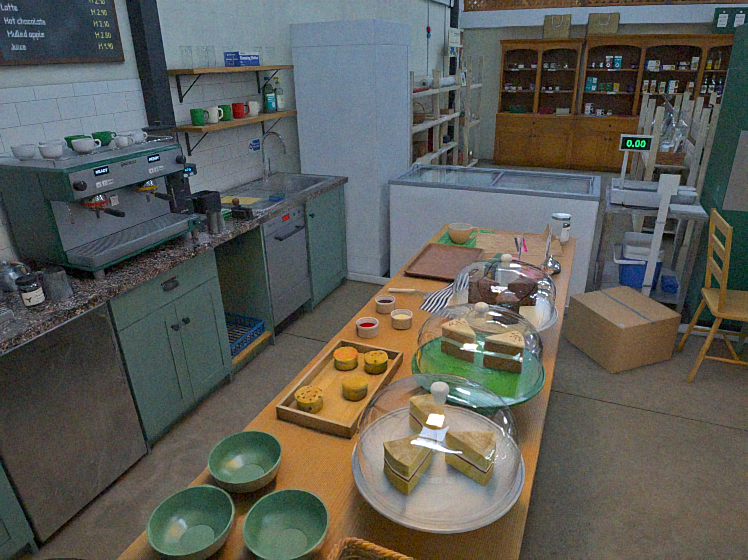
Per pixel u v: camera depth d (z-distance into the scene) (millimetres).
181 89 2935
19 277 1795
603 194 6637
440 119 6449
